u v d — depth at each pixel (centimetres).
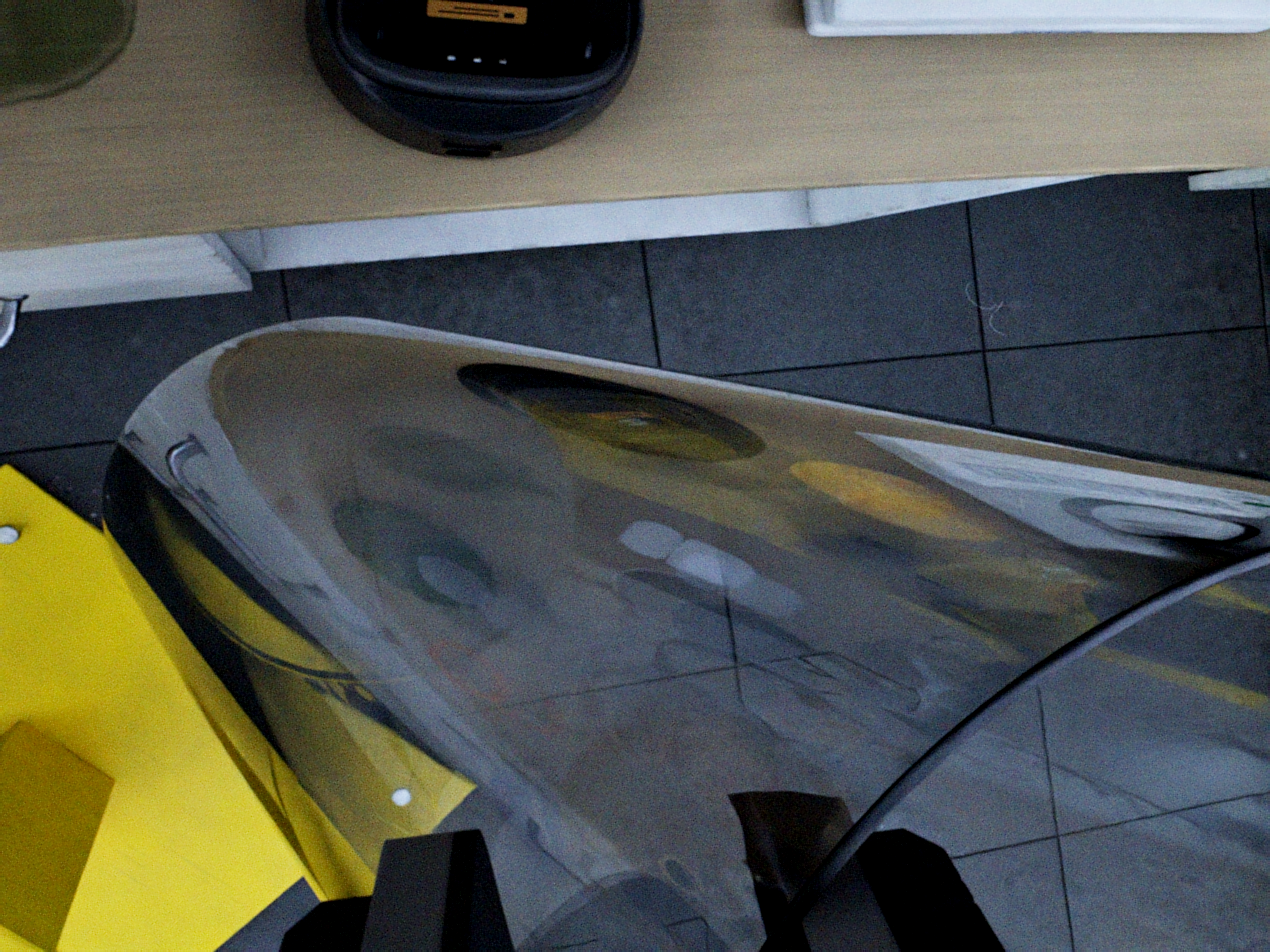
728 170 61.7
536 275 143.2
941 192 114.6
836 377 156.7
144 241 56.0
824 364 156.1
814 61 62.4
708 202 138.1
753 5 61.0
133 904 134.1
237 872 137.7
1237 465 176.8
